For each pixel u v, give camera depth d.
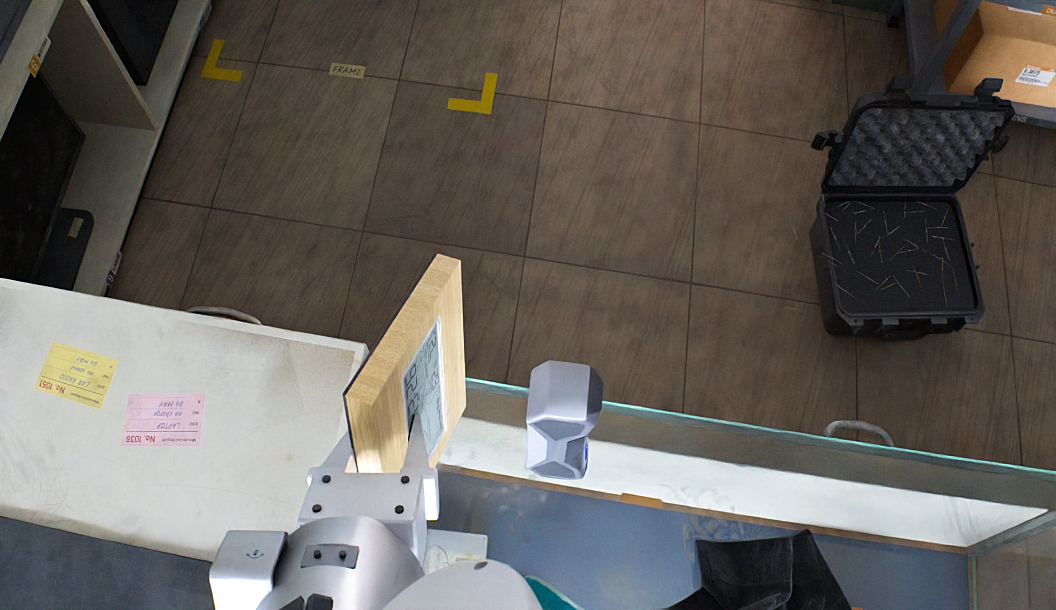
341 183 2.208
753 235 2.139
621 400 1.972
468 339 2.034
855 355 2.010
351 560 0.417
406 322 0.592
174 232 2.156
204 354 1.000
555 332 2.040
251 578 0.409
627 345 2.025
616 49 2.375
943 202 2.035
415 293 0.615
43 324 1.016
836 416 1.950
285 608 0.386
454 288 0.643
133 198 2.093
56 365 0.994
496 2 2.445
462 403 0.728
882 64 2.357
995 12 1.987
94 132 2.175
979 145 1.862
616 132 2.264
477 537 1.249
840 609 0.873
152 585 0.890
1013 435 1.923
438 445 0.688
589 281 2.092
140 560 0.900
